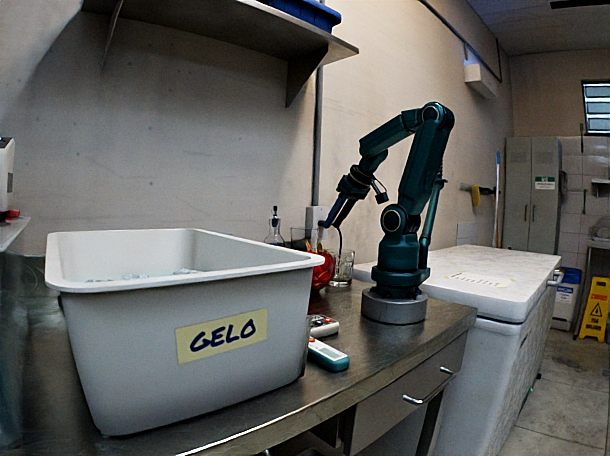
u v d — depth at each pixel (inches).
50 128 24.93
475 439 31.54
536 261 53.55
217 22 31.16
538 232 104.63
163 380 11.41
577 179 104.79
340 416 18.35
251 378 14.43
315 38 35.25
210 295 12.49
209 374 12.85
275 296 14.75
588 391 56.68
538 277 40.22
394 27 59.55
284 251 18.61
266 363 14.93
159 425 11.38
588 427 43.92
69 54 24.89
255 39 35.76
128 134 30.45
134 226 31.83
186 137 34.83
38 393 11.41
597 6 65.24
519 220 110.40
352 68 51.78
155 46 30.90
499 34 105.78
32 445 8.06
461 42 83.39
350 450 17.63
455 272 44.48
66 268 20.53
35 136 24.00
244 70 38.72
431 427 29.95
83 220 28.15
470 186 85.02
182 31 32.65
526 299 30.36
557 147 97.40
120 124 29.74
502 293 32.89
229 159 38.72
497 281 38.57
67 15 23.75
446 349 25.17
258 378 14.72
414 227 26.93
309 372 17.77
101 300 9.59
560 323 98.07
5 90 21.11
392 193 61.51
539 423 50.42
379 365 18.67
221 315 12.94
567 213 108.75
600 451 35.79
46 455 7.88
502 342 30.55
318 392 15.66
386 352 20.47
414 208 25.90
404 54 62.20
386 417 19.82
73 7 23.95
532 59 114.11
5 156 14.62
